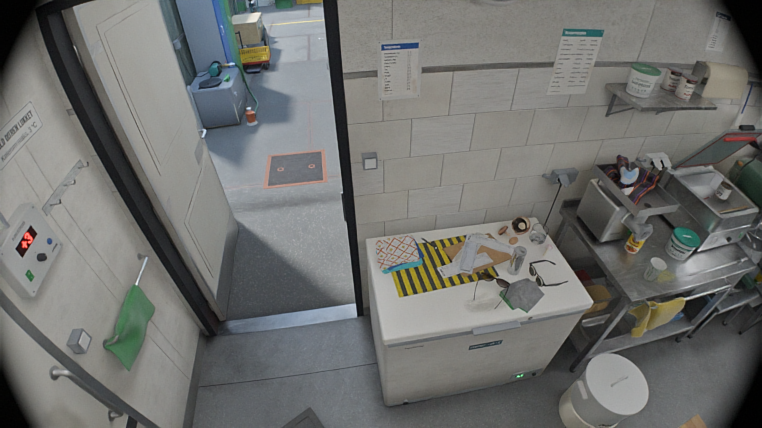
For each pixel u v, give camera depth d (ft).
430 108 5.039
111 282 4.777
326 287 8.949
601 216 5.878
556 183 6.231
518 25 4.415
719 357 7.029
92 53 4.111
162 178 5.976
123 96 4.892
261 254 9.830
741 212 5.375
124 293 5.060
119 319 4.629
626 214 5.546
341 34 4.187
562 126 5.602
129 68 5.087
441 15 4.208
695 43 4.857
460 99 5.017
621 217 5.614
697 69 5.090
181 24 15.138
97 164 4.713
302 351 7.669
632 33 4.662
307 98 17.635
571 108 5.394
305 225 10.680
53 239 3.515
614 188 5.386
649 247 5.987
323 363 7.459
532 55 4.720
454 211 6.503
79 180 4.309
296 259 9.670
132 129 5.094
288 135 14.840
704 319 7.021
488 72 4.804
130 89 5.085
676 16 4.530
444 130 5.320
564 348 7.550
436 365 5.712
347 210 6.051
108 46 4.501
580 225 6.452
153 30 6.038
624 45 4.777
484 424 6.462
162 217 5.977
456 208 6.459
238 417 6.609
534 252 5.939
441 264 5.777
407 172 5.733
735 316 7.777
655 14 4.491
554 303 5.172
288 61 22.076
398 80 4.677
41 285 3.436
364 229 6.441
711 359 7.025
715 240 5.683
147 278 5.787
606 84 5.158
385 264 5.705
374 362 7.461
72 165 4.186
